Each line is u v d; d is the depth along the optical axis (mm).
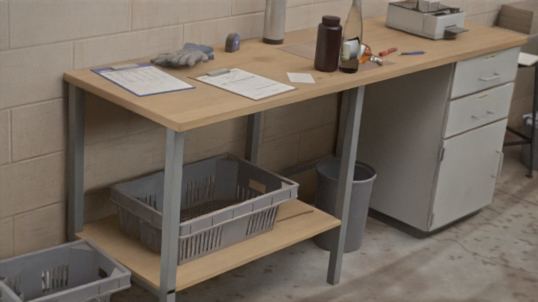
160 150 3671
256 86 3202
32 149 3223
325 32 3381
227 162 3719
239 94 3107
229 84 3198
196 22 3588
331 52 3406
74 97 3197
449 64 3919
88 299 3014
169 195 2944
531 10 5403
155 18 3433
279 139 4187
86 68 3249
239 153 4020
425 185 4145
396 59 3699
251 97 3085
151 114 2901
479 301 3778
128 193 3423
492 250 4220
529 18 5057
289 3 3940
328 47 3398
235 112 2981
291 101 3168
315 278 3843
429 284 3876
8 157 3162
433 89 4003
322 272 3896
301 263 3954
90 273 3263
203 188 3699
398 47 3878
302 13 4022
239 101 3052
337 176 4177
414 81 4063
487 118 4249
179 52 3349
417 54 3798
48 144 3266
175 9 3489
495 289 3883
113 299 3560
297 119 4234
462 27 4160
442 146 4041
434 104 4016
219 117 2935
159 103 2967
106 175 3508
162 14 3451
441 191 4155
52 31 3126
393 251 4129
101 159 3465
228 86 3176
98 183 3492
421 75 4030
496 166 4467
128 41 3376
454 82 3934
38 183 3289
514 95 5701
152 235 3290
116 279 3061
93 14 3225
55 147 3292
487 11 5143
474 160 4286
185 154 3780
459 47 3964
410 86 4084
